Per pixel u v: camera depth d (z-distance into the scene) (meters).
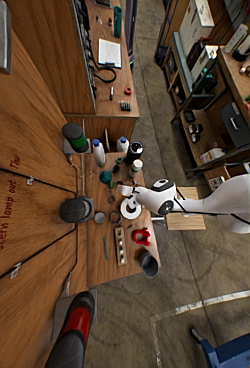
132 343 1.090
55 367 0.191
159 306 1.192
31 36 0.394
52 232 0.271
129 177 0.718
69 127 0.320
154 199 0.325
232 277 1.392
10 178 0.177
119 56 0.864
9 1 0.349
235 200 0.248
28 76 0.259
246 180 0.238
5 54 0.088
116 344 1.072
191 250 1.406
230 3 1.552
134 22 1.745
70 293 0.347
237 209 0.259
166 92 2.251
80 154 0.612
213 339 1.200
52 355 0.195
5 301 0.163
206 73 1.331
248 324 1.287
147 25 2.753
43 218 0.242
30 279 0.201
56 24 0.376
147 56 2.473
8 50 0.092
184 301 1.241
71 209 0.255
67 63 0.451
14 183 0.182
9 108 0.195
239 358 1.042
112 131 0.851
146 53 2.494
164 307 1.197
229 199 0.258
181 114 1.773
